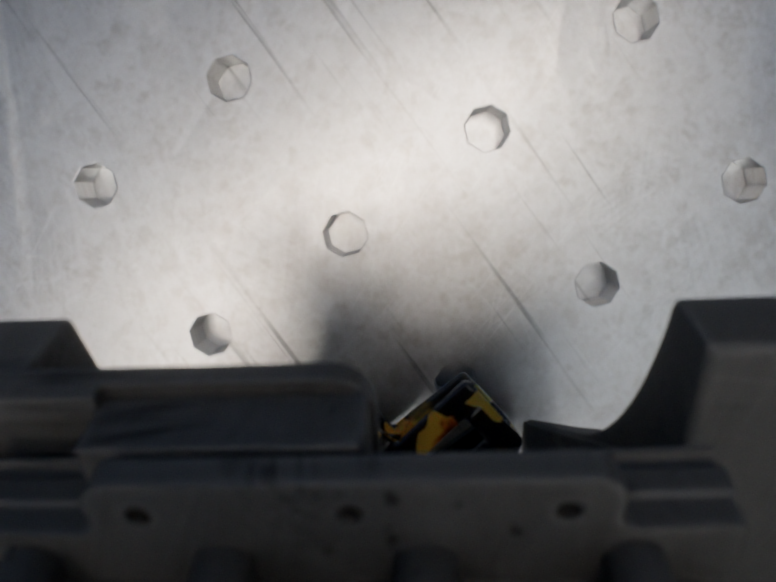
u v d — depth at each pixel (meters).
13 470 0.071
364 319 0.192
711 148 0.182
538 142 0.184
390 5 0.180
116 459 0.062
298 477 0.059
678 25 0.178
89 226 0.191
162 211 0.190
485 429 0.172
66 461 0.071
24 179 0.190
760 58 0.178
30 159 0.189
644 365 0.192
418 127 0.184
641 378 0.192
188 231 0.190
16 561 0.063
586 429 0.139
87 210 0.191
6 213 0.191
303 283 0.191
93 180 0.201
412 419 0.181
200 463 0.061
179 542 0.063
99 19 0.183
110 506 0.061
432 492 0.058
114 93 0.186
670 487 0.063
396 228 0.188
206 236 0.190
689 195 0.184
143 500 0.060
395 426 0.183
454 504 0.059
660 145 0.183
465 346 0.193
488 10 0.179
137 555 0.065
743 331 0.073
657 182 0.184
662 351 0.085
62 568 0.066
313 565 0.065
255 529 0.062
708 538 0.061
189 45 0.183
